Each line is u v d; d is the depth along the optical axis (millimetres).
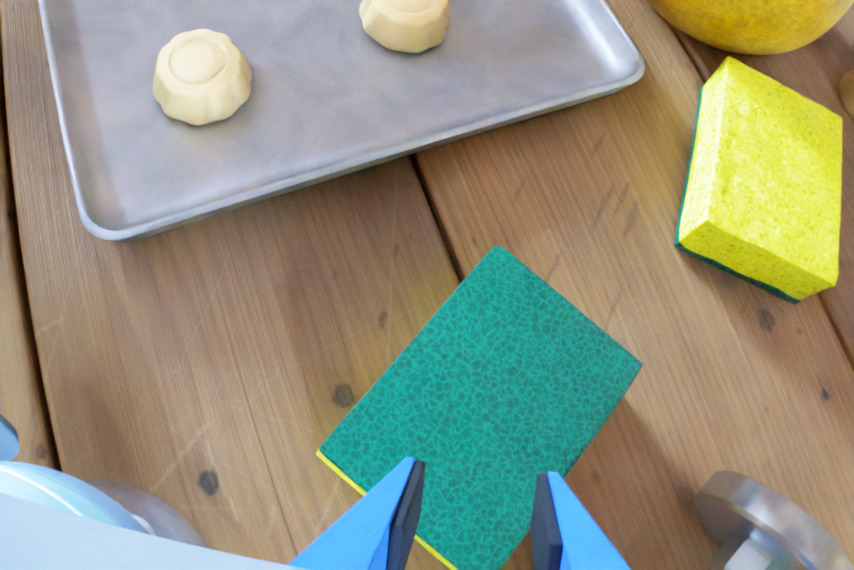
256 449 186
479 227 224
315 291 208
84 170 202
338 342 202
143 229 192
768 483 199
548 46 255
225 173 215
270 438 188
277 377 195
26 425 179
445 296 212
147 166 213
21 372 185
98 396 185
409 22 233
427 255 217
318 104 231
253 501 180
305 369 197
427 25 235
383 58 242
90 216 192
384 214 221
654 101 257
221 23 240
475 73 245
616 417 203
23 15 236
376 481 165
